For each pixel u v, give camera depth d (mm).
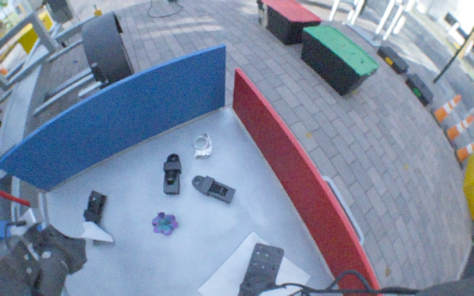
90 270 347
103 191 444
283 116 1168
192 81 410
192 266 371
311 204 344
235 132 522
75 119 318
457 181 889
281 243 392
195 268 369
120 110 372
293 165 357
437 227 747
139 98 374
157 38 1605
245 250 376
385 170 990
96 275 343
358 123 1156
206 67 393
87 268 348
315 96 1254
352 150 1059
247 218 420
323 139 1094
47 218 393
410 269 661
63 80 1416
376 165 1008
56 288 151
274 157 425
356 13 1729
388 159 1026
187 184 457
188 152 495
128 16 1947
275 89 1273
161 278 355
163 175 467
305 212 380
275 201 437
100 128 380
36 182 375
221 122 537
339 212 269
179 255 381
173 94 416
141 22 1813
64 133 326
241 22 1728
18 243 123
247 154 492
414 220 812
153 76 345
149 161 484
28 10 3933
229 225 413
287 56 1459
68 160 396
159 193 446
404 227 803
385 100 1282
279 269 346
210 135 518
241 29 1653
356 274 157
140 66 1409
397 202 885
